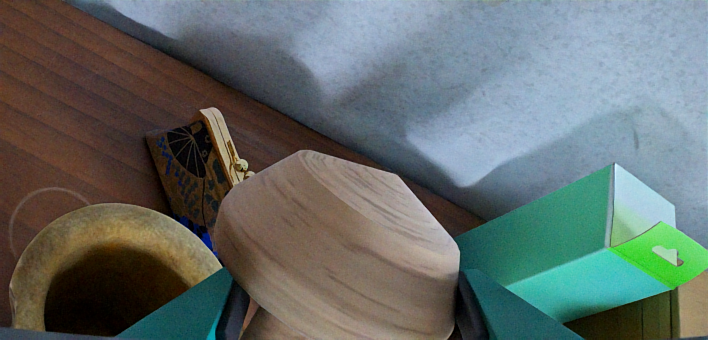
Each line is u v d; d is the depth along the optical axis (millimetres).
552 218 431
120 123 421
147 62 445
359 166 144
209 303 132
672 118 431
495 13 392
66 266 274
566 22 386
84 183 397
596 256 387
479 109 465
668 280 393
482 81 442
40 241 253
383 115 491
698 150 451
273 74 476
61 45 416
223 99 466
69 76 412
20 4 408
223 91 468
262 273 126
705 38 369
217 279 145
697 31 366
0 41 394
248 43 454
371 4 405
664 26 370
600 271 400
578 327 497
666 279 393
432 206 528
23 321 238
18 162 378
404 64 443
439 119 483
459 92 455
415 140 508
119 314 340
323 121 510
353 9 412
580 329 494
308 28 432
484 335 124
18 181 375
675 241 369
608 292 419
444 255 135
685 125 434
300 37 440
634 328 453
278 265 124
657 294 446
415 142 510
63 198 387
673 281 393
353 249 126
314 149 491
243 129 466
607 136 461
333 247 126
